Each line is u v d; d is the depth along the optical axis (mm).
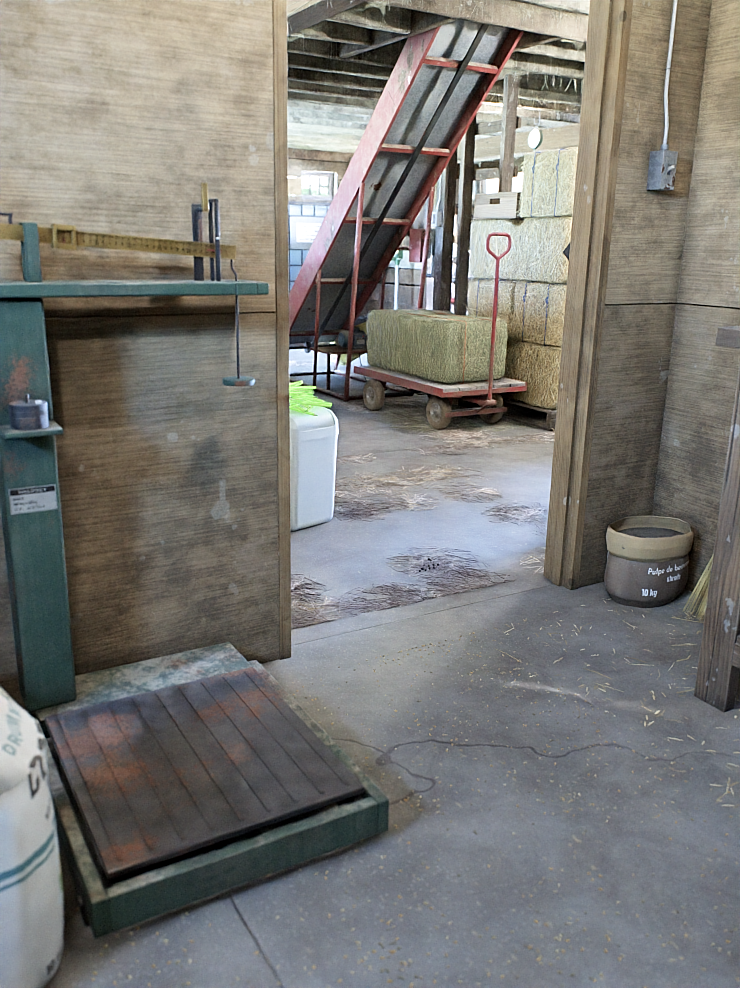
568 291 2543
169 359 1868
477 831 1578
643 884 1455
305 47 5033
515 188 12430
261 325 1956
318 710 1972
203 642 2085
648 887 1449
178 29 1710
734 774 1767
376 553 2985
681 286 2593
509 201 5130
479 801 1664
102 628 1945
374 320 5424
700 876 1477
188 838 1376
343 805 1567
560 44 4985
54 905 1200
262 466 2047
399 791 1689
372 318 5447
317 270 5938
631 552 2513
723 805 1661
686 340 2601
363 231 5853
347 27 4727
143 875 1318
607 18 2276
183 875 1330
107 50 1655
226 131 1807
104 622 1944
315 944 1316
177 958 1285
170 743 1635
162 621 2016
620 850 1536
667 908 1403
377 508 3488
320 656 2233
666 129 2386
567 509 2659
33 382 1596
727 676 1978
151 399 1870
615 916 1384
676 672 2188
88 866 1335
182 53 1725
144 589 1973
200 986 1238
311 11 3356
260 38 1794
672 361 2656
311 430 3101
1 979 1132
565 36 4517
